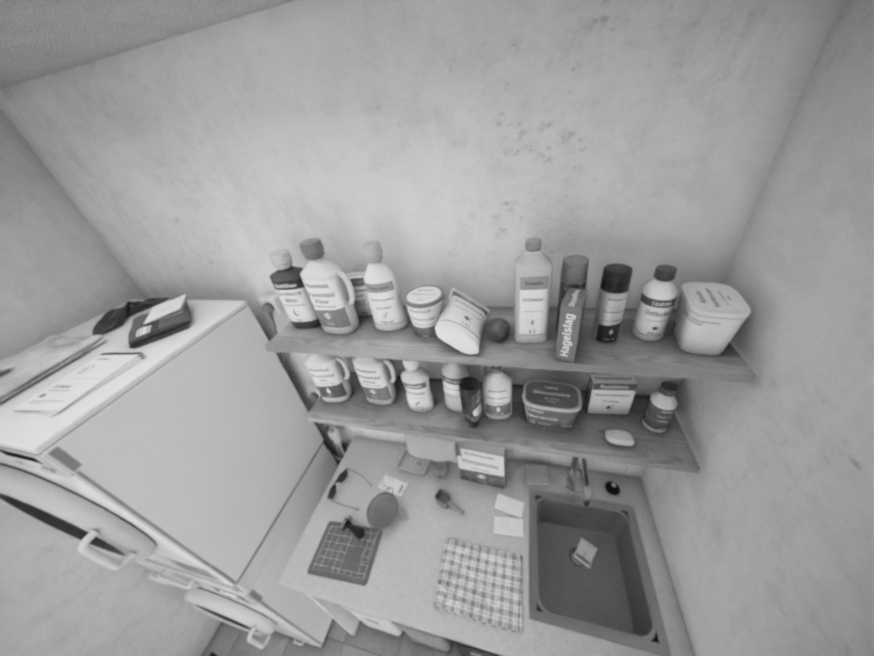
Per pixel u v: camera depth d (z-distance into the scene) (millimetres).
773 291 607
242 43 717
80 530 1006
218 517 1026
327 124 774
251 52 723
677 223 716
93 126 934
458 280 938
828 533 488
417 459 1436
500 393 939
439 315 824
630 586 1068
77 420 696
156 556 1092
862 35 456
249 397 1131
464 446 1205
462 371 962
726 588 723
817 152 522
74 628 1165
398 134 748
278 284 911
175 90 815
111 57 806
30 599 1059
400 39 645
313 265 830
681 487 934
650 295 684
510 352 769
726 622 720
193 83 794
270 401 1226
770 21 517
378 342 879
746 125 595
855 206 460
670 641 872
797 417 547
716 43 545
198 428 956
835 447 480
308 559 1158
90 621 1208
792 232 567
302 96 751
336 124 769
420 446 1111
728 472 725
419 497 1294
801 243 548
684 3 528
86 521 777
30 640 1061
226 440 1047
